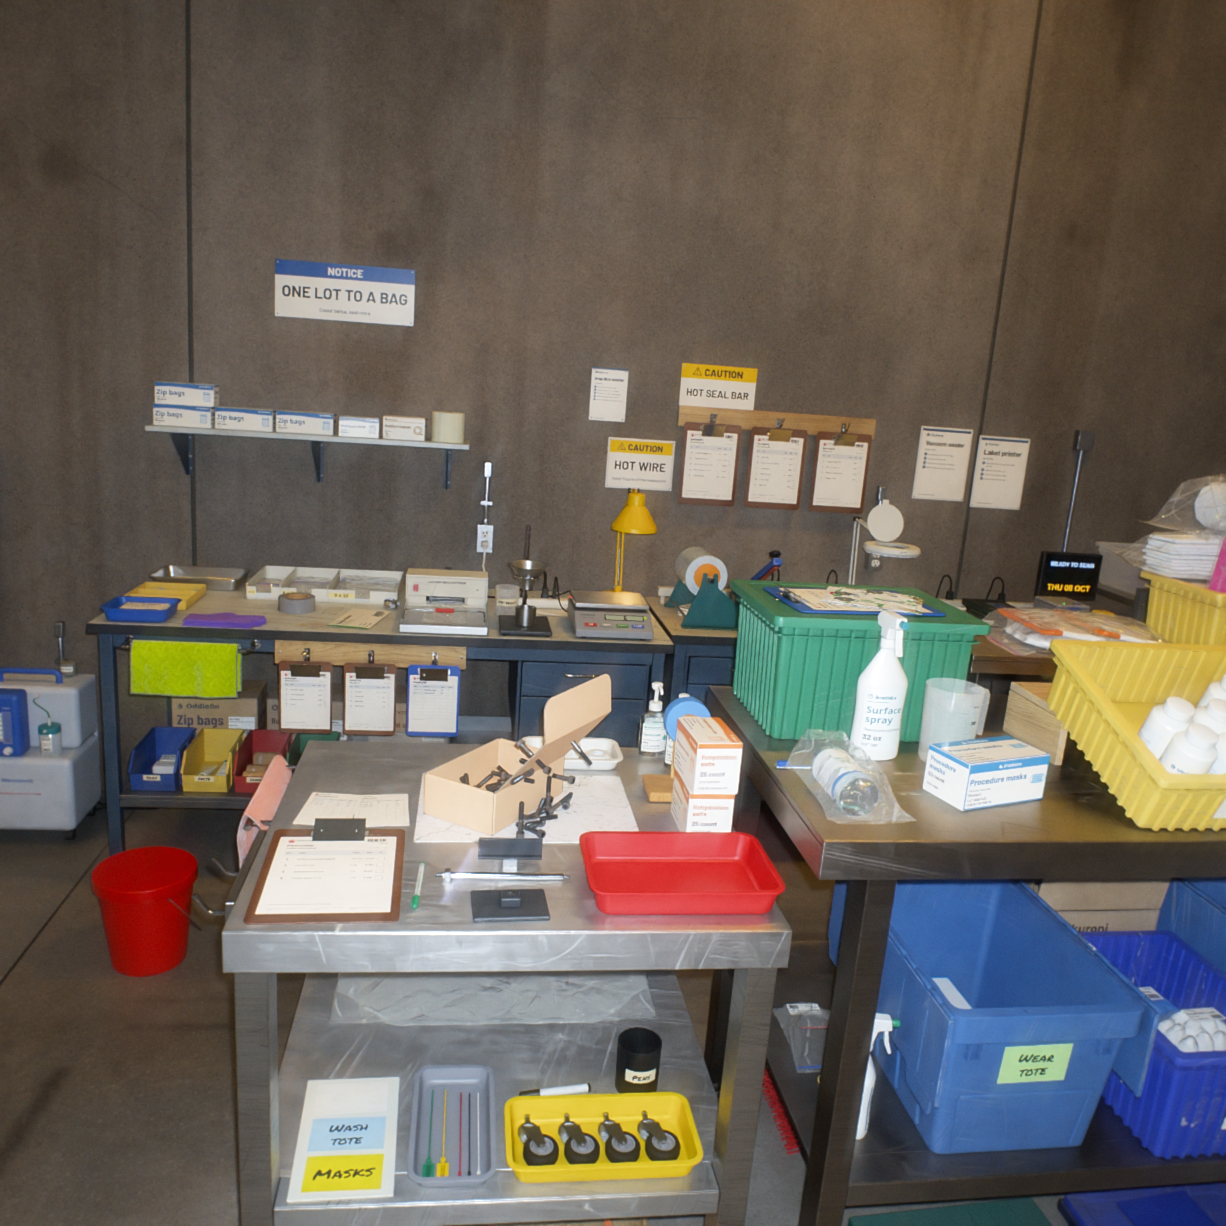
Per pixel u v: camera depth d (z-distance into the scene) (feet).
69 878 10.732
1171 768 5.283
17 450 11.864
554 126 11.811
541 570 10.624
